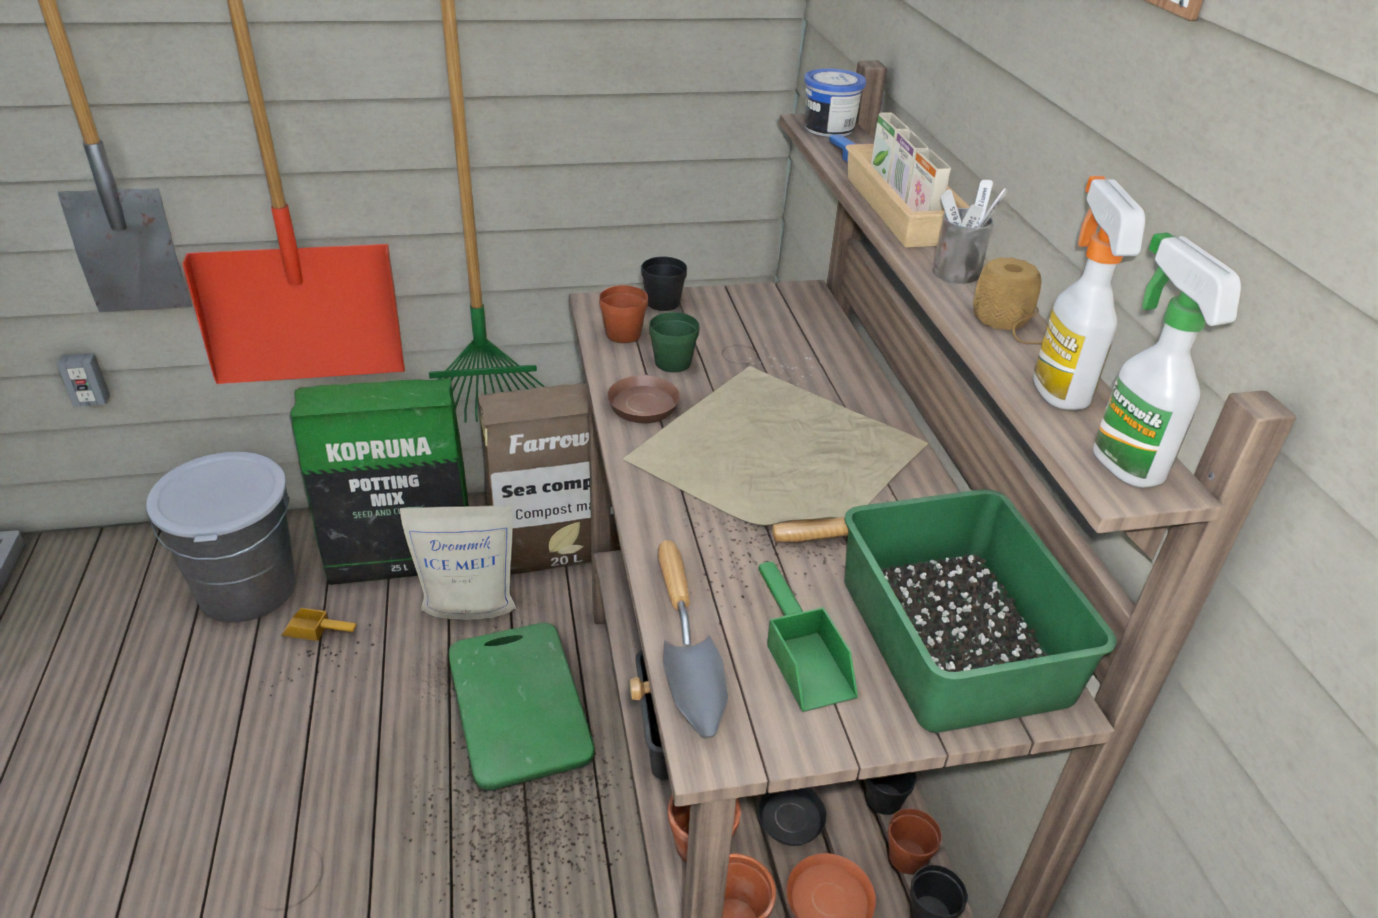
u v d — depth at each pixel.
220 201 2.139
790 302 1.893
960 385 1.478
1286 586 0.934
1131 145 1.099
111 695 2.145
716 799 1.051
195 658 2.235
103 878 1.819
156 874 1.829
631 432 1.538
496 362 2.444
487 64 2.074
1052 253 1.283
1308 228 0.873
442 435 2.245
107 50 1.927
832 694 1.141
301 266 2.210
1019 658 1.186
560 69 2.107
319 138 2.099
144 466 2.487
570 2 2.031
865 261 1.798
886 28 1.729
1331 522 0.881
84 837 1.881
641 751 1.790
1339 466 0.861
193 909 1.780
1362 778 0.871
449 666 2.277
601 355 1.714
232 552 2.182
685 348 1.649
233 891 1.809
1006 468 1.352
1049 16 1.240
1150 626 1.049
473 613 2.336
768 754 1.076
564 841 1.915
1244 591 0.985
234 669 2.215
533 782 2.016
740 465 1.480
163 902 1.788
